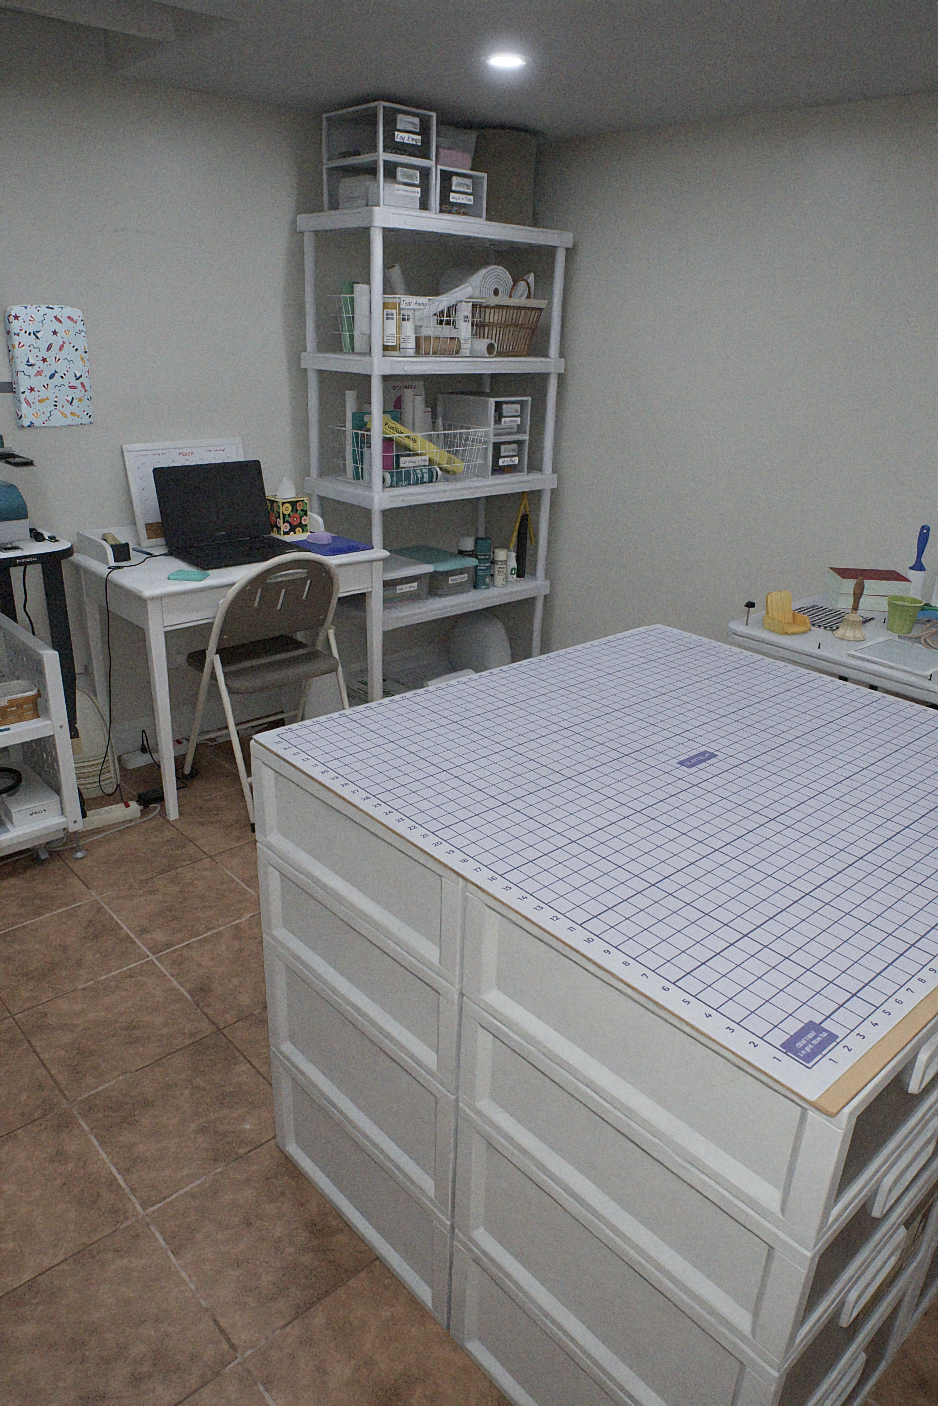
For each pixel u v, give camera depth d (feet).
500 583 12.378
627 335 11.220
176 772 10.582
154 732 11.158
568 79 8.403
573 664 5.933
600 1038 3.417
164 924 7.953
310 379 10.854
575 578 12.765
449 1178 4.380
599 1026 3.405
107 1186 5.532
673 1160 3.210
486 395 11.662
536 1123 3.840
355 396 10.923
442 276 11.375
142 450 10.004
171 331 9.886
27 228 8.674
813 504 10.000
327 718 5.013
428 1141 4.537
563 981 3.496
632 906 3.483
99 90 8.713
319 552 10.124
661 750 4.775
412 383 11.775
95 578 9.538
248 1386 4.504
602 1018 3.383
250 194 9.997
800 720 5.203
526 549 12.795
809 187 9.219
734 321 10.162
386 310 10.009
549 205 11.599
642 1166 3.412
